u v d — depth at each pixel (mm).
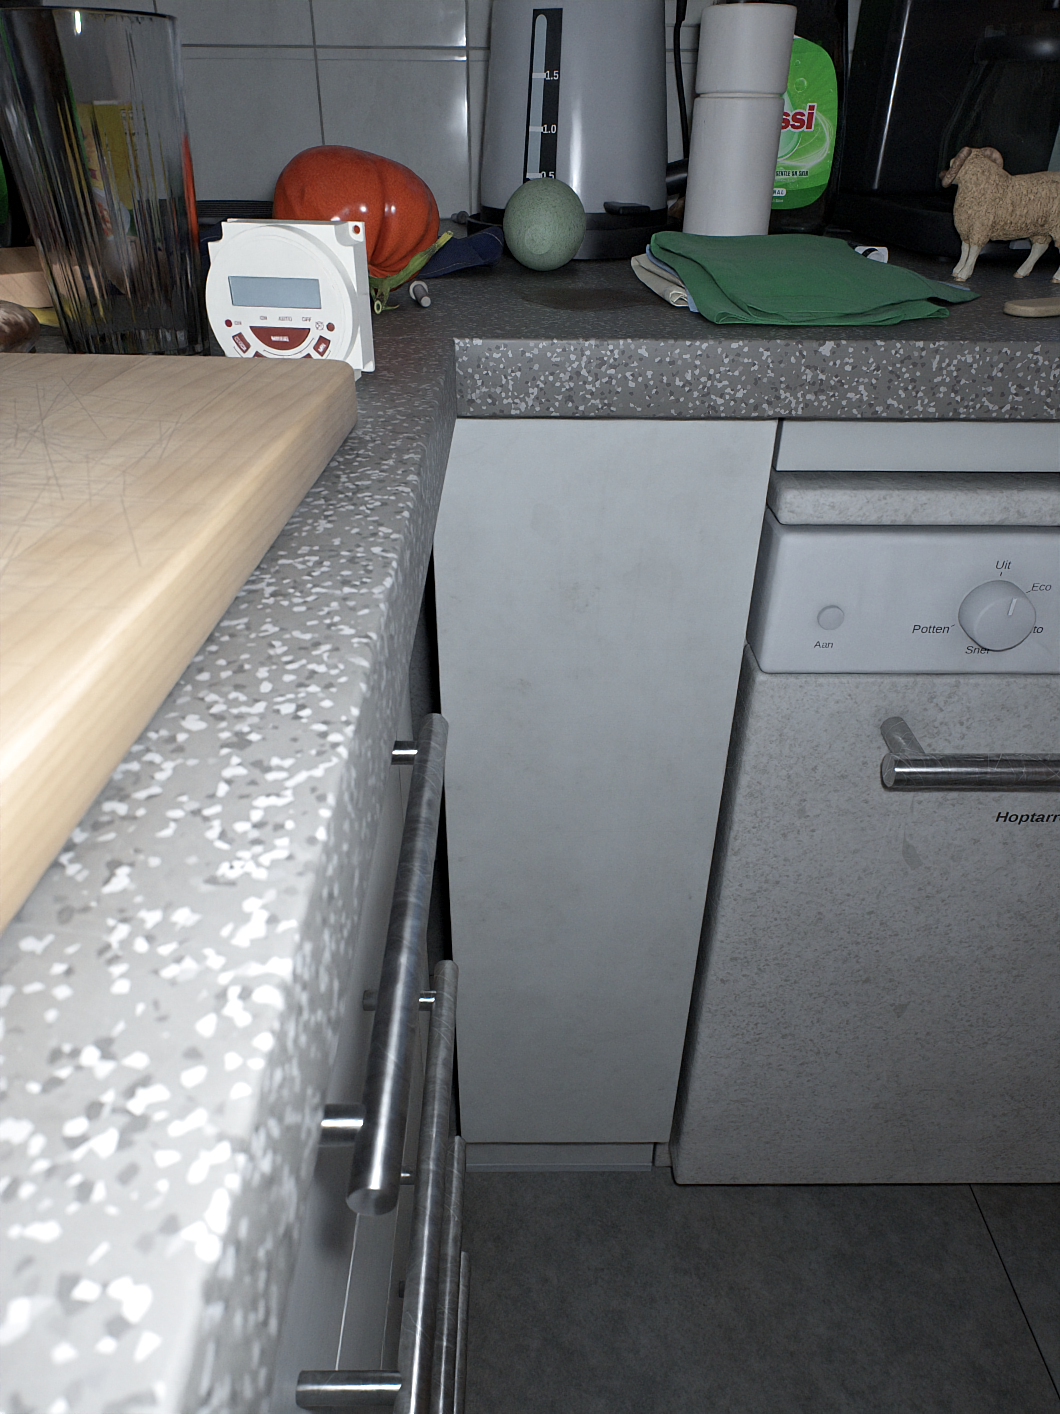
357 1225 430
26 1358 88
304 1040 138
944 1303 944
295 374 323
